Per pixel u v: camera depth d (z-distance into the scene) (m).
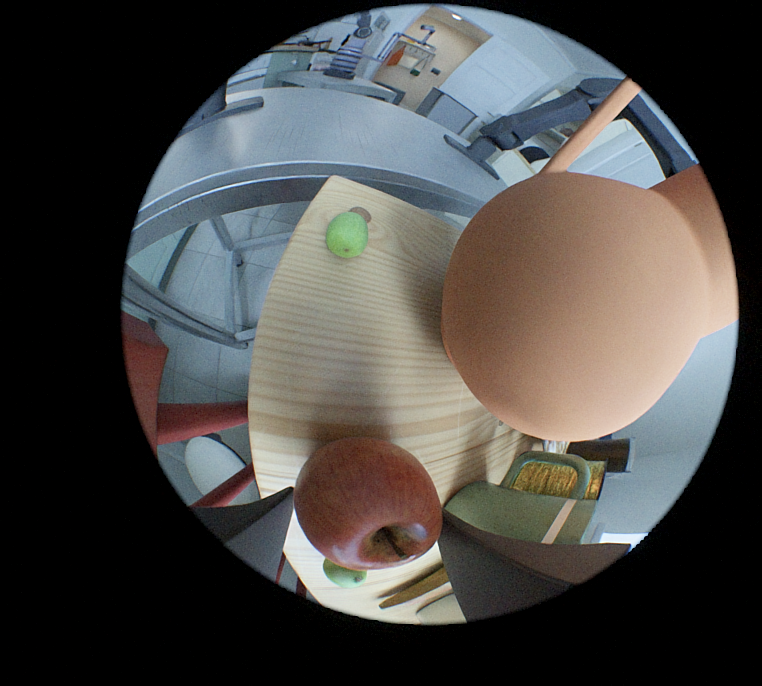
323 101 0.122
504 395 0.054
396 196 0.195
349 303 0.096
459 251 0.073
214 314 0.391
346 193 0.114
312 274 0.087
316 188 0.129
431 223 0.160
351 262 0.103
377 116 0.183
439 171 0.206
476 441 0.117
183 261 0.264
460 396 0.121
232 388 0.382
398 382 0.099
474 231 0.065
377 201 0.129
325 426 0.069
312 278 0.087
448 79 0.862
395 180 0.165
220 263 0.431
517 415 0.053
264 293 0.569
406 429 0.092
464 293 0.064
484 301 0.054
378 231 0.122
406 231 0.138
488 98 1.015
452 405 0.115
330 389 0.077
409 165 0.169
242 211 0.515
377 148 0.148
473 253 0.061
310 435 0.063
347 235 0.081
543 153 0.783
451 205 0.253
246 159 0.057
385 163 0.146
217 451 0.120
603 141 0.436
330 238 0.080
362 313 0.099
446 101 0.741
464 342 0.066
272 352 0.065
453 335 0.075
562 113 0.129
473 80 0.820
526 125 0.200
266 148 0.068
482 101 1.077
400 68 1.258
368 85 0.385
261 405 0.053
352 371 0.087
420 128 0.255
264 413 0.053
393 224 0.132
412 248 0.136
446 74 1.442
